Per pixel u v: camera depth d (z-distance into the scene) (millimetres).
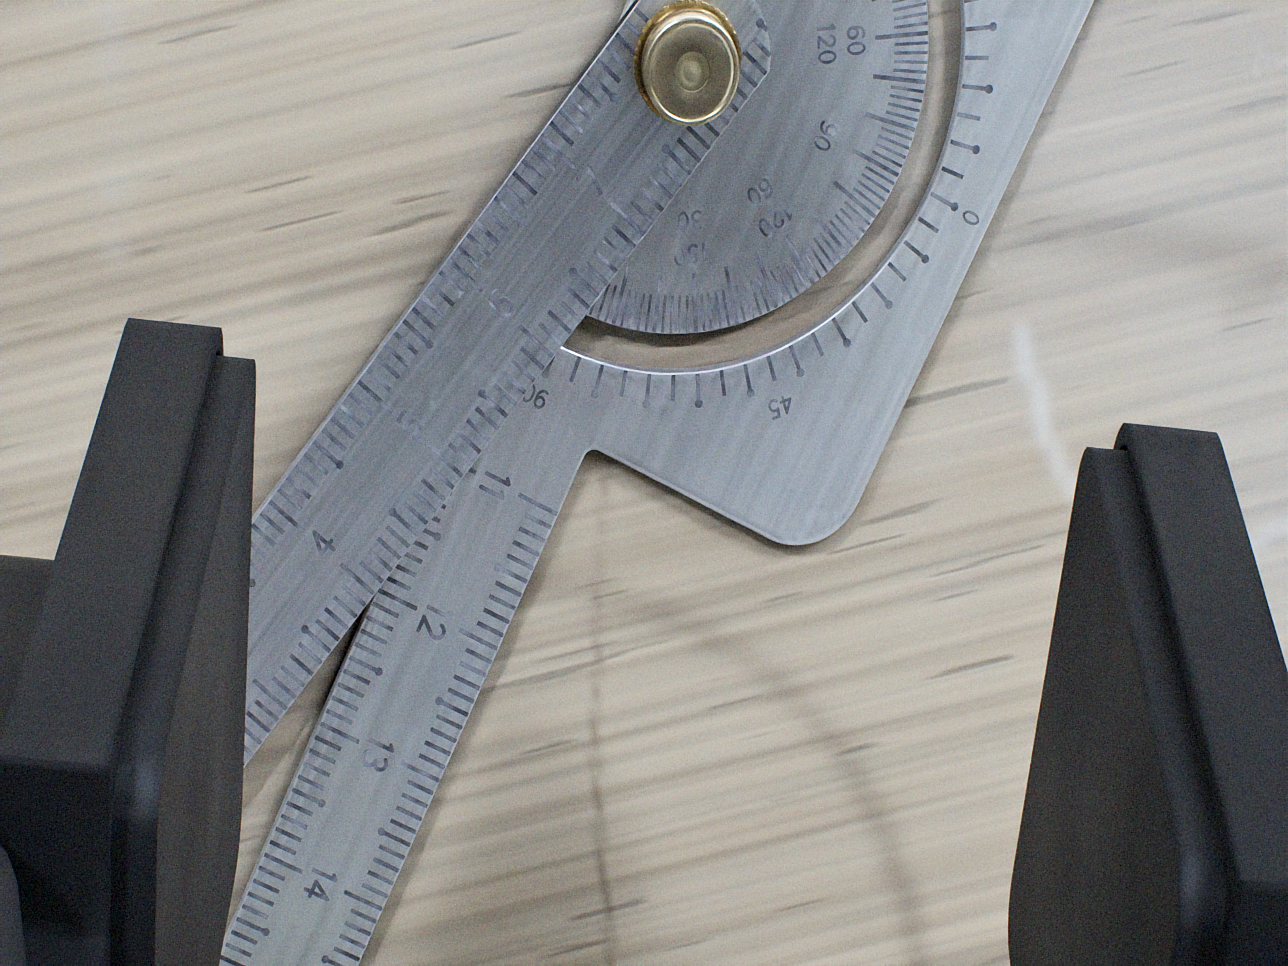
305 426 217
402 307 216
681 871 231
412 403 215
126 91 209
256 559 217
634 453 219
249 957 228
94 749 133
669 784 229
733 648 226
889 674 228
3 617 156
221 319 214
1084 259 220
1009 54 213
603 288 214
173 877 144
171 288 213
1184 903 137
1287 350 224
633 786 229
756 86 211
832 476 221
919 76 213
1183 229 220
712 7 208
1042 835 172
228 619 162
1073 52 216
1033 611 228
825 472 221
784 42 211
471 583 221
